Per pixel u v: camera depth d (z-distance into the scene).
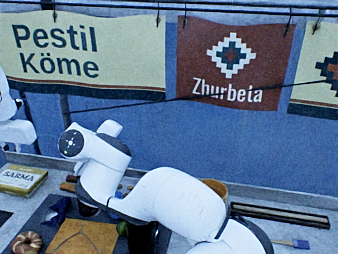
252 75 1.324
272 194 1.372
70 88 1.524
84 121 1.752
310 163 1.590
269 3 1.179
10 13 1.401
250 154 1.636
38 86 1.559
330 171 1.587
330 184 1.615
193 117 1.591
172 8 1.242
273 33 1.218
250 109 1.388
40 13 1.368
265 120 1.534
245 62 1.302
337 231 1.248
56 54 1.448
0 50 1.510
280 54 1.250
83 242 1.160
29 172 1.489
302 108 1.344
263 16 1.250
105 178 0.762
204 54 1.311
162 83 1.421
